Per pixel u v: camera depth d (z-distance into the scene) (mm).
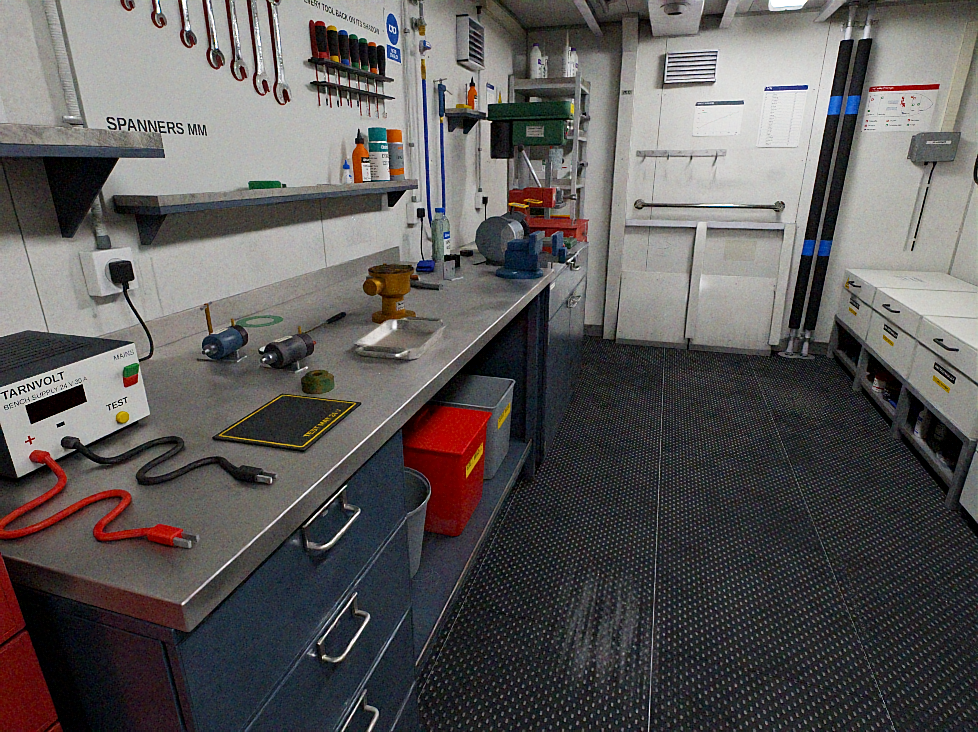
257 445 814
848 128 3500
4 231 955
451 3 2664
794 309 3927
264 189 1366
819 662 1560
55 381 746
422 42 2305
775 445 2760
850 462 2601
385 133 1957
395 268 1432
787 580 1867
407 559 1090
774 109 3680
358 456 816
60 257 1049
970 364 2192
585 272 3235
